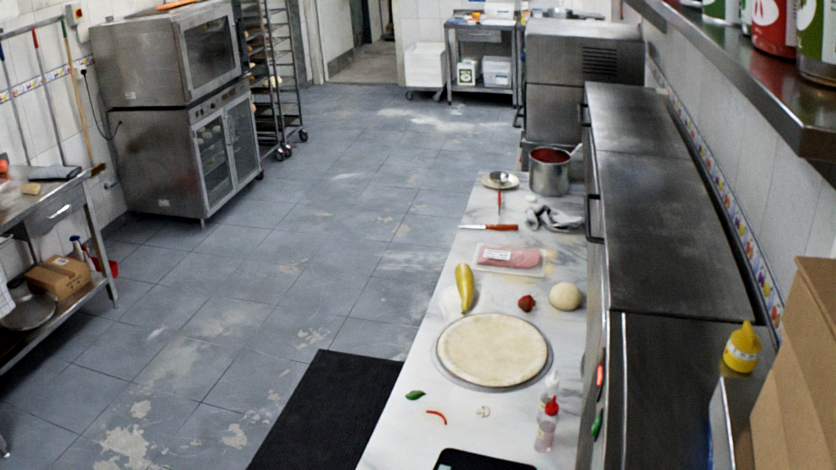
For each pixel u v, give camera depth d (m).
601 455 0.654
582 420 0.961
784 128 0.362
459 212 4.018
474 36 5.666
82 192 3.188
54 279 3.295
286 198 4.613
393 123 5.834
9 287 3.493
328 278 3.540
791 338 0.193
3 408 2.837
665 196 1.194
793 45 0.478
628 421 0.681
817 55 0.392
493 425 1.240
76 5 3.805
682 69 1.708
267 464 2.340
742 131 1.067
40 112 3.741
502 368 1.390
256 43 5.072
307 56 7.316
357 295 3.339
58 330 3.429
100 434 2.618
